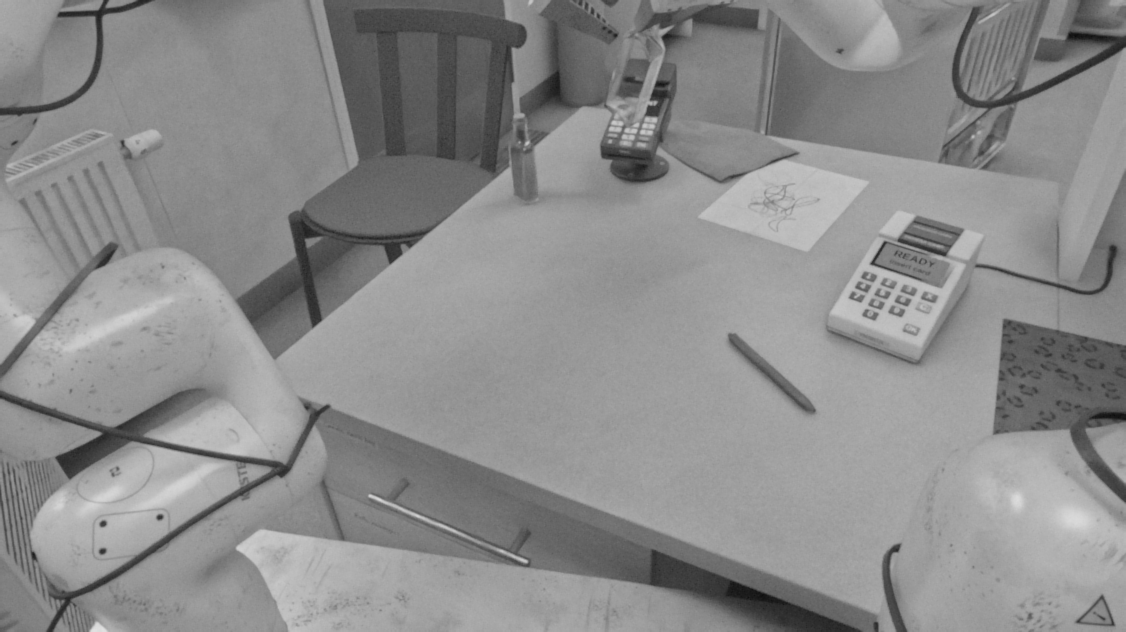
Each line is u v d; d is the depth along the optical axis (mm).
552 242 1064
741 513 686
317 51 2140
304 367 867
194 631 495
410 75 2509
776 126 2588
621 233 1078
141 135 1656
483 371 852
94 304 462
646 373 840
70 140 1553
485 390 827
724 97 3381
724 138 1303
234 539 493
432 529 910
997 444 326
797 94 2478
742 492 705
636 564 757
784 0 542
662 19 767
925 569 348
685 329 900
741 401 800
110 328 460
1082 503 293
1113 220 1019
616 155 1146
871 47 539
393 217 1689
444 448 761
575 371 847
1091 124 3033
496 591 740
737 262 1009
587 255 1035
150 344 473
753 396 806
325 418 832
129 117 1695
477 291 976
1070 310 904
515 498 790
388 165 1937
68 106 1573
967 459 329
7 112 432
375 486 914
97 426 444
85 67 1585
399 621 718
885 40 526
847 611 618
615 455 746
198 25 1792
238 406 504
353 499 962
